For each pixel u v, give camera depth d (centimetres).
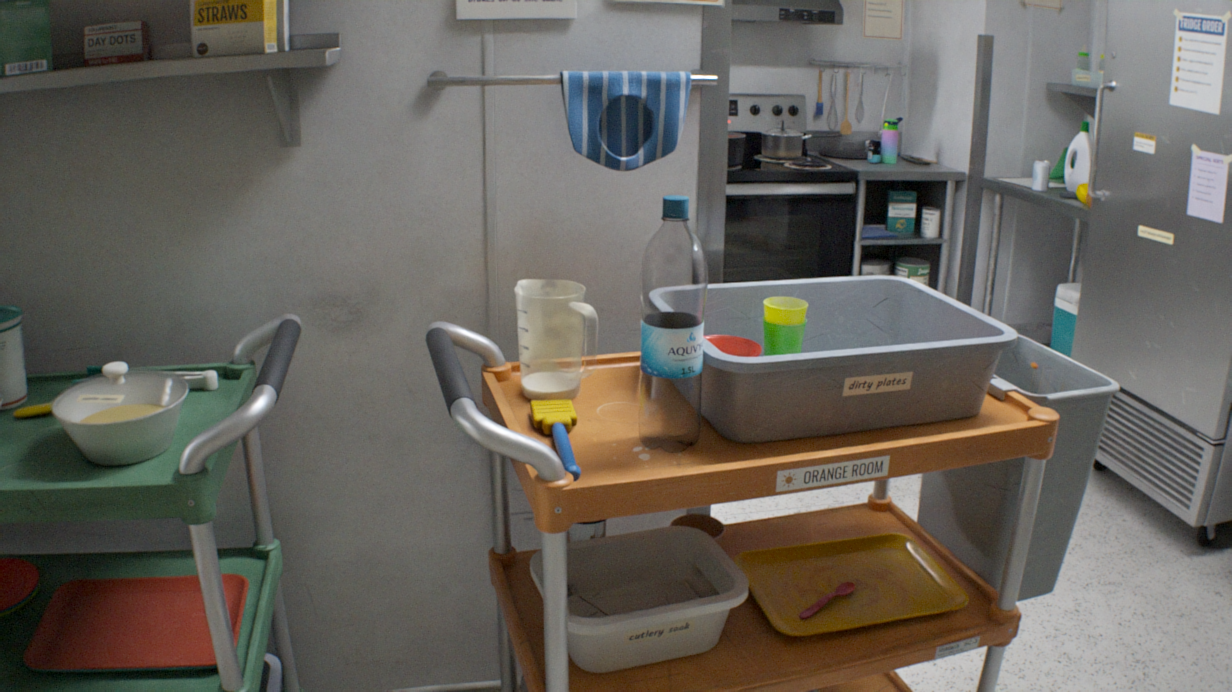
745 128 427.1
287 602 179.5
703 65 163.3
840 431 135.4
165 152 149.9
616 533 188.6
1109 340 292.7
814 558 168.3
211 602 121.3
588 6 156.6
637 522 188.8
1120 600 243.9
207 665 131.5
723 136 167.9
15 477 116.7
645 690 134.0
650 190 168.6
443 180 161.0
